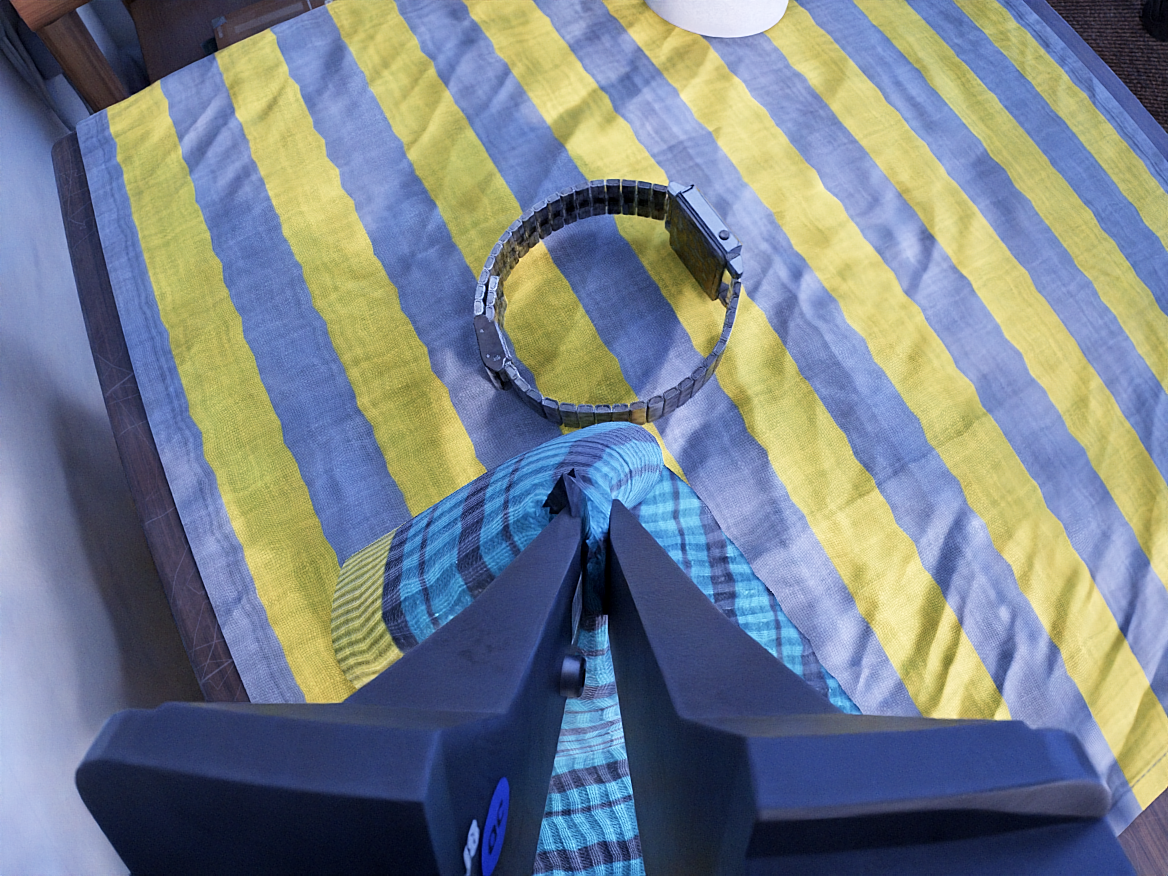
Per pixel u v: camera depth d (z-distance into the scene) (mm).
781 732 52
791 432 231
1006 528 222
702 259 229
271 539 217
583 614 120
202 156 263
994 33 296
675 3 277
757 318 244
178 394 231
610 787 186
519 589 94
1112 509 224
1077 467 229
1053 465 229
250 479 223
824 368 239
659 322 243
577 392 234
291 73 277
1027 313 248
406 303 243
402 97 273
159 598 387
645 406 210
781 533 221
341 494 222
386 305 243
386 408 231
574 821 185
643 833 92
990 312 248
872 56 286
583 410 211
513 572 98
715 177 262
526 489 126
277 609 210
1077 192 268
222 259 248
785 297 246
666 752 76
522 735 79
